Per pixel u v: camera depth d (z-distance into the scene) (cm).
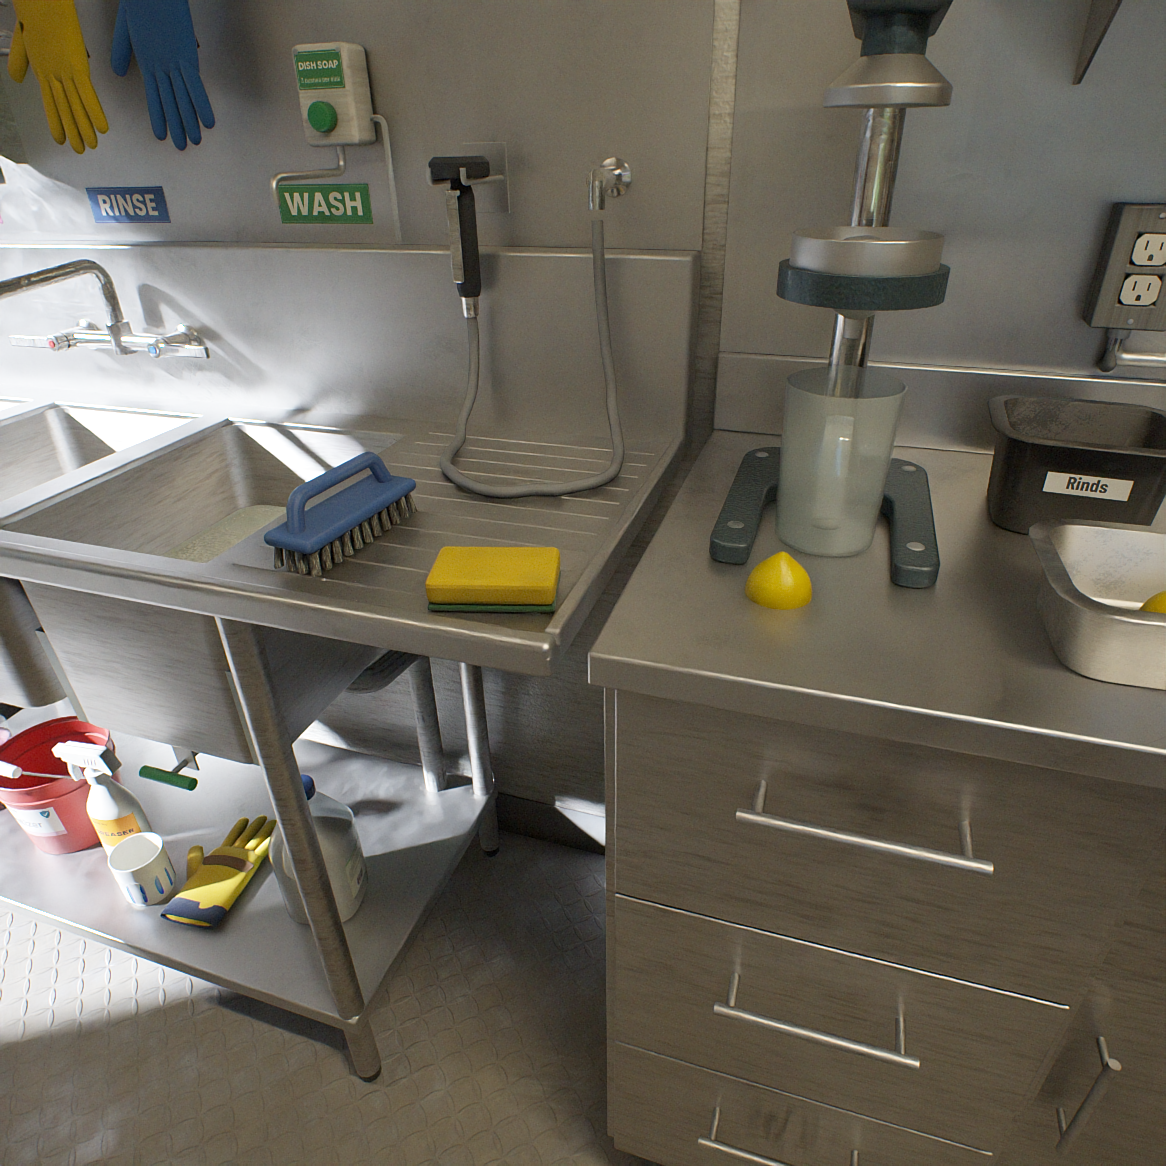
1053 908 58.4
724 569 70.1
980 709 52.5
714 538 70.8
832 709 54.7
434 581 65.2
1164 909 58.4
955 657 57.8
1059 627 56.6
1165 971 61.2
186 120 98.2
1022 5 74.5
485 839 150.8
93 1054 120.7
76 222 120.4
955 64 78.3
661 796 65.4
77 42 98.0
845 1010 71.5
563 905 144.1
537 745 145.3
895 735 54.1
